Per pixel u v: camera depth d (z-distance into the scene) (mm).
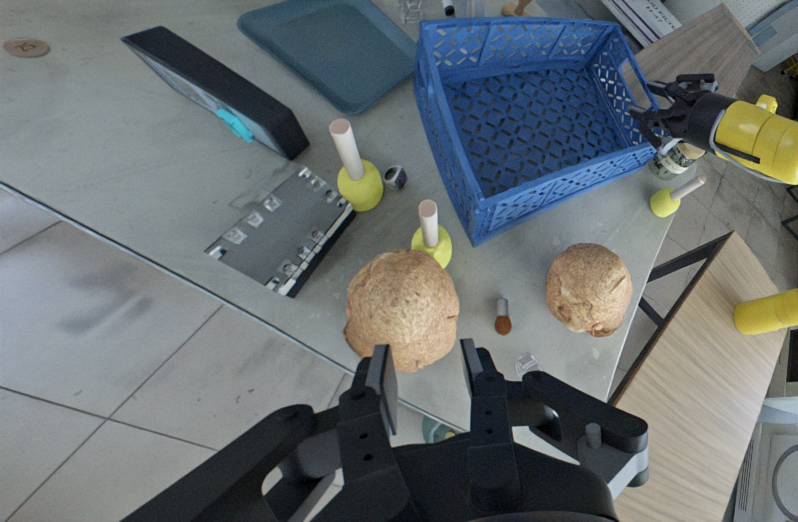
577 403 84
